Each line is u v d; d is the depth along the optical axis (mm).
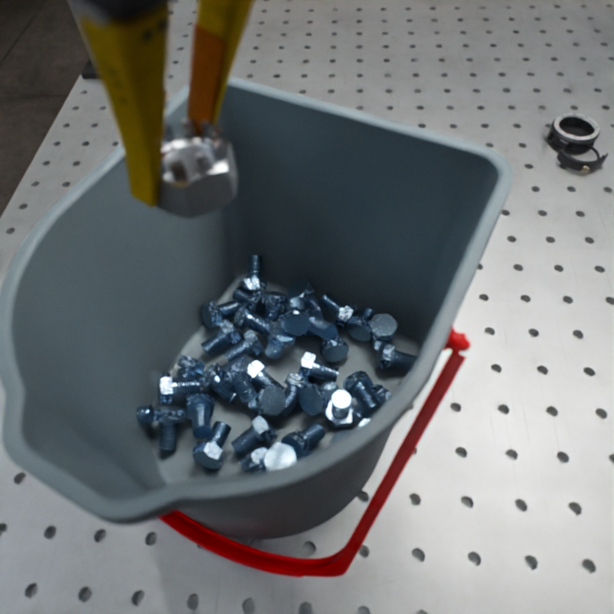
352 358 579
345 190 475
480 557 460
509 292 627
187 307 569
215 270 596
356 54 956
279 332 543
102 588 459
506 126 813
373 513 376
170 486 250
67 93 2384
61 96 2371
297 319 532
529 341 586
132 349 497
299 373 540
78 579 464
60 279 380
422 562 460
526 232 682
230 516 347
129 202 427
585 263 648
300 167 482
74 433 319
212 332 607
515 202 715
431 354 286
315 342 593
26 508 502
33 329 340
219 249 587
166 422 503
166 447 509
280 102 441
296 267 595
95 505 247
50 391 328
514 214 702
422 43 968
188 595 453
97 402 414
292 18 1046
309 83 907
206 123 271
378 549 468
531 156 769
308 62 947
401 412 268
